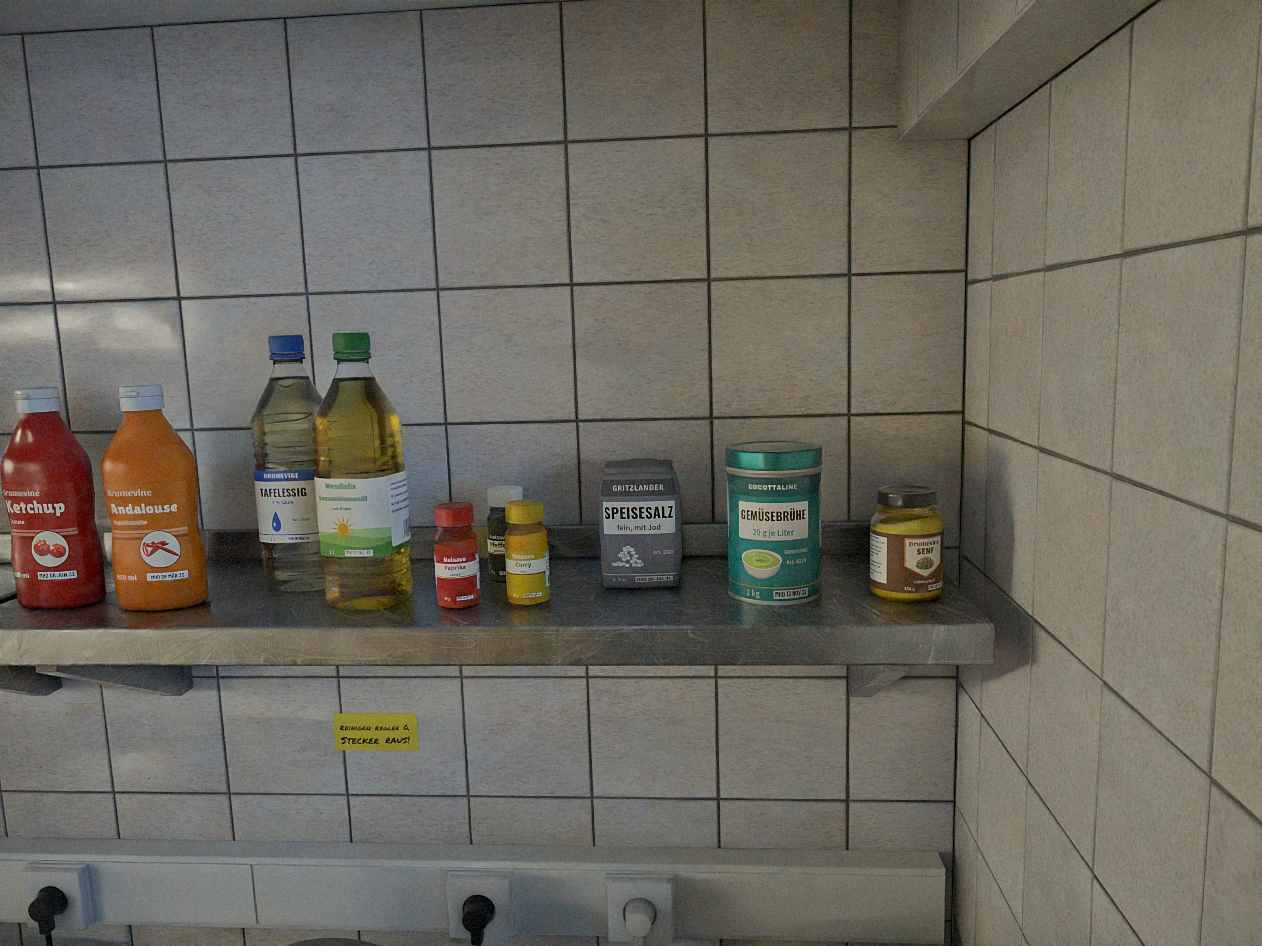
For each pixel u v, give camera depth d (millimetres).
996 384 964
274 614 942
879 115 1050
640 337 1108
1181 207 579
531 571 933
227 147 1113
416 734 1207
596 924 1179
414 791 1220
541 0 1057
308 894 1205
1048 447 817
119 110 1117
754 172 1070
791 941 1209
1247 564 514
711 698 1168
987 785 1023
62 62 1114
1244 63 508
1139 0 607
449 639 888
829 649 860
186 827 1255
